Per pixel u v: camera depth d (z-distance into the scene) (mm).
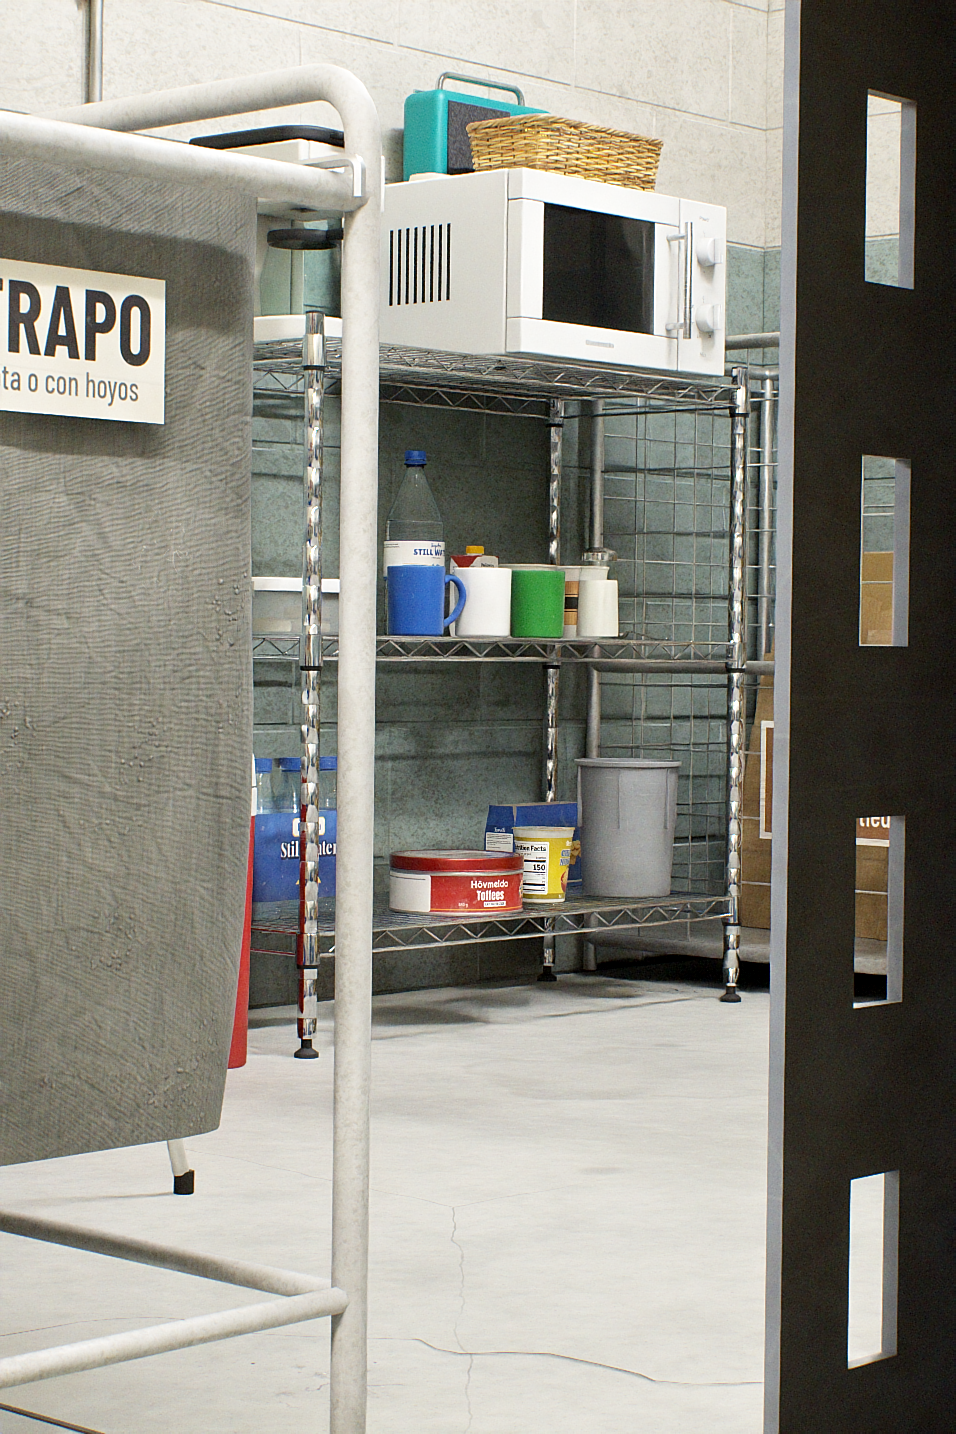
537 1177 2905
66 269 1584
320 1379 2093
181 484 1663
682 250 4287
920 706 315
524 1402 2037
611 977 4689
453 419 4499
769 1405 300
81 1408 2006
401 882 4024
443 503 4486
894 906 314
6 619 1573
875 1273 2475
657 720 4888
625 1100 3409
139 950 1650
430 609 3974
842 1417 307
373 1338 2220
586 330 4131
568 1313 2311
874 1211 2750
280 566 4235
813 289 299
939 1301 321
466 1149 3062
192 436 1667
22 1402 2019
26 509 1582
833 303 301
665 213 4255
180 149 1597
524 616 4141
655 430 4862
